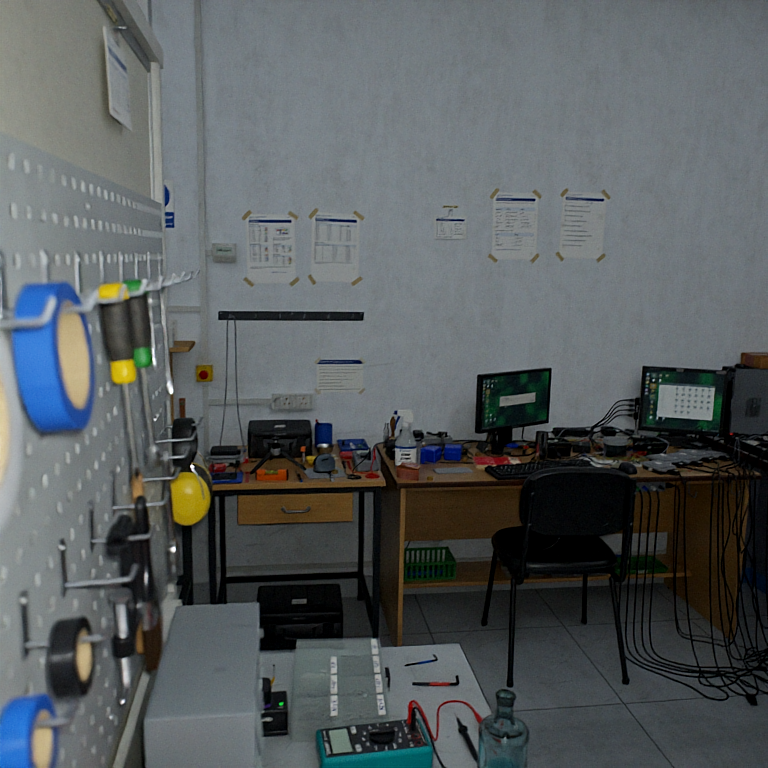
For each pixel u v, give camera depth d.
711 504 3.068
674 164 3.504
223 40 3.155
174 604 1.423
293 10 3.172
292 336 3.401
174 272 3.286
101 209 0.896
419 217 3.388
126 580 0.729
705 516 3.447
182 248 3.274
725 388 3.489
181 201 3.241
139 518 0.939
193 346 3.271
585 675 2.982
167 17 3.112
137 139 1.243
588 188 3.469
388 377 3.492
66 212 0.745
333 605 3.189
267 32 3.173
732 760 2.485
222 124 3.210
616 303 3.580
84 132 0.895
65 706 0.729
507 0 3.281
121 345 0.790
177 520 1.370
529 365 3.574
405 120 3.309
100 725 0.872
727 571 3.281
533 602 3.610
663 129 3.470
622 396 3.664
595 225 3.502
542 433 3.192
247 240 3.304
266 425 3.299
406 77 3.279
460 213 3.410
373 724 1.282
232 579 3.498
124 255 1.032
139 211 1.149
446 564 3.429
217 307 3.336
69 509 0.749
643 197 3.511
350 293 3.404
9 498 0.390
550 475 2.762
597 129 3.429
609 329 3.597
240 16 3.148
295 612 3.121
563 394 3.621
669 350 3.657
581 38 3.351
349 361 3.455
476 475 3.024
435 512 3.535
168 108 3.171
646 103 3.439
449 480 2.950
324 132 3.272
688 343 3.664
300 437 3.211
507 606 3.564
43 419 0.547
